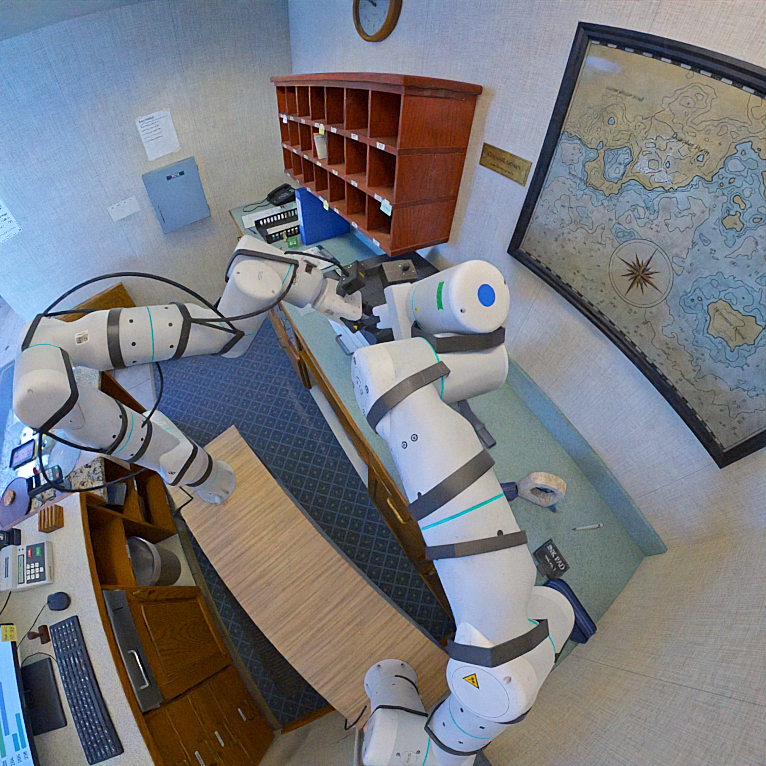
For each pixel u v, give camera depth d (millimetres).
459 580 260
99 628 520
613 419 749
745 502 412
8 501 745
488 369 398
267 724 879
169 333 450
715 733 146
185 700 620
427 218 920
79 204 1157
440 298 380
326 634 727
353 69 919
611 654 466
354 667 673
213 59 1017
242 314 520
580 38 313
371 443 947
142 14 637
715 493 488
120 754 320
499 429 994
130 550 1122
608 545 763
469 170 802
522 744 367
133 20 636
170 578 1167
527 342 953
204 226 1842
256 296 492
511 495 821
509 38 434
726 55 158
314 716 959
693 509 556
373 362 354
